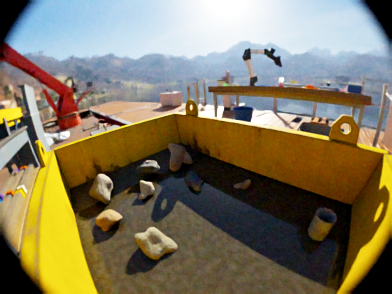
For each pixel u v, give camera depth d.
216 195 0.670
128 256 0.404
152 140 1.072
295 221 0.470
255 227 0.484
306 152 0.573
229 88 1.692
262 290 0.280
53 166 0.546
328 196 0.533
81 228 0.494
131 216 0.576
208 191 0.702
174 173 0.870
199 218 0.555
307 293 0.235
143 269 0.365
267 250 0.392
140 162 0.985
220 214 0.564
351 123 0.420
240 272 0.342
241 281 0.316
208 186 0.736
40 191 0.327
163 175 0.858
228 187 0.714
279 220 0.491
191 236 0.481
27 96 1.381
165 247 0.424
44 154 0.514
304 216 0.480
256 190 0.668
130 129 0.961
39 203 0.280
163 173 0.877
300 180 0.623
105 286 0.297
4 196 0.737
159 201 0.659
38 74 3.411
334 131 0.478
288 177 0.666
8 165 1.130
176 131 1.205
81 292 0.204
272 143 0.684
